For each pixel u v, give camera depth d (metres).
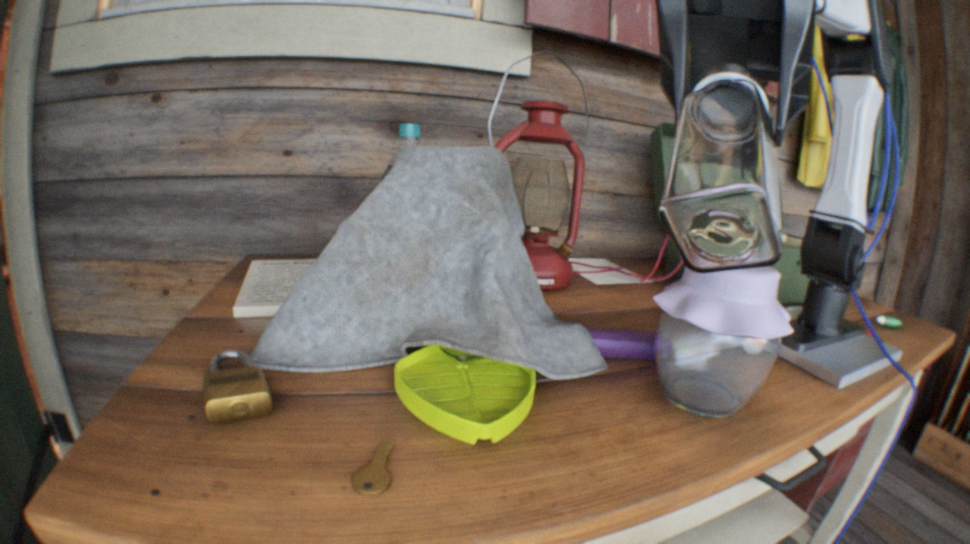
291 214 0.728
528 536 0.190
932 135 1.150
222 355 0.314
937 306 1.157
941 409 1.057
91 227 0.605
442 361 0.364
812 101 0.921
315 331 0.360
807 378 0.355
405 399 0.303
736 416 0.298
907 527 0.691
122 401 0.235
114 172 0.599
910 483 0.870
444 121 0.769
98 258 0.620
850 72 0.373
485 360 0.372
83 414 0.662
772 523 0.697
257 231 0.714
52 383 0.602
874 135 1.037
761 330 0.260
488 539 0.185
